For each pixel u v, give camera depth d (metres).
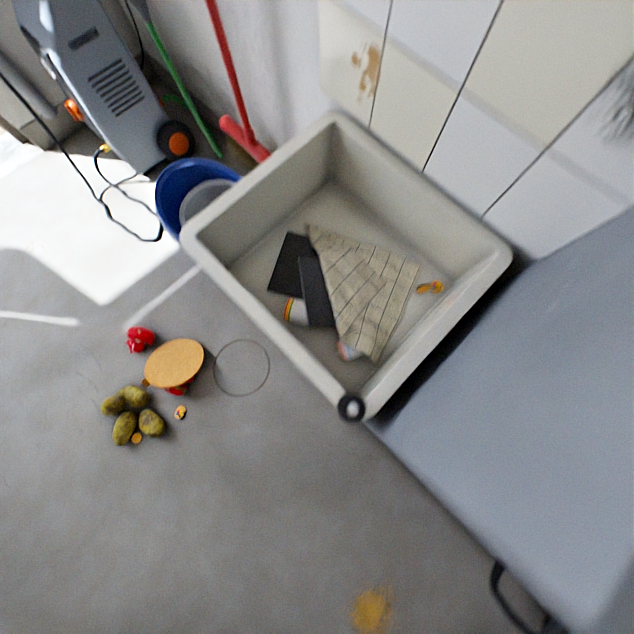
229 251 0.629
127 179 1.143
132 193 1.128
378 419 0.519
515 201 0.454
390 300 0.646
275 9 0.548
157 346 0.977
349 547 0.836
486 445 0.214
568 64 0.309
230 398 0.936
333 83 0.557
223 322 1.001
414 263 0.685
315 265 0.618
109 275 1.040
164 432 0.908
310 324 0.579
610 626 0.098
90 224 1.091
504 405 0.236
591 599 0.103
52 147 1.174
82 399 0.931
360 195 0.695
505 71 0.351
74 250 1.063
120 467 0.882
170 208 0.881
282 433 0.911
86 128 1.200
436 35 0.377
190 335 0.988
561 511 0.135
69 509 0.854
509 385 0.253
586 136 0.339
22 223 1.087
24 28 0.773
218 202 0.528
